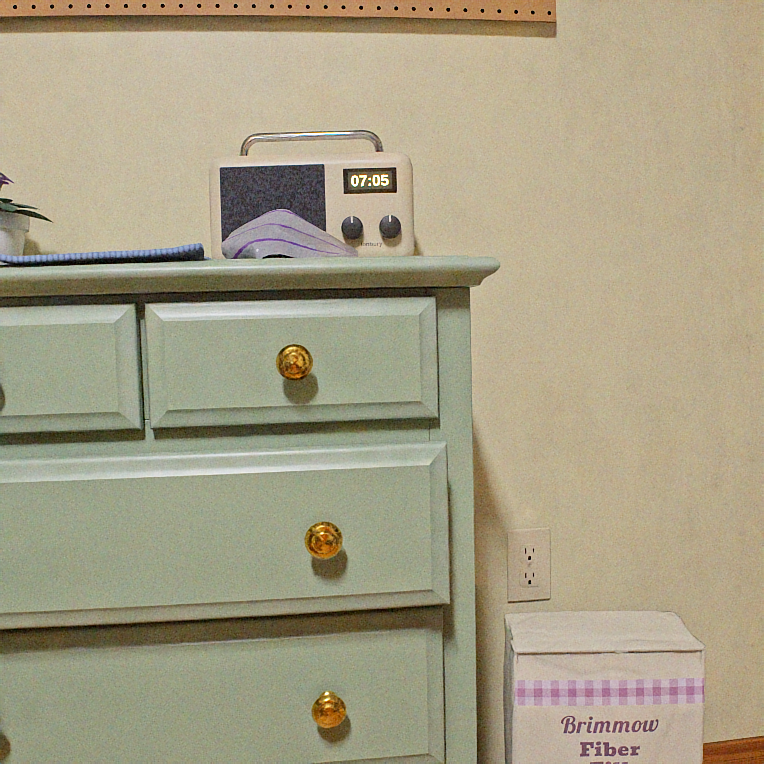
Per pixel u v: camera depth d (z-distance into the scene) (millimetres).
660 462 1159
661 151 1128
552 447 1137
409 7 1048
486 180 1100
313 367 705
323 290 721
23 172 1027
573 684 938
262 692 719
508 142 1100
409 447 685
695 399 1159
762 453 1177
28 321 675
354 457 679
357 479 676
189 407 694
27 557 647
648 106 1121
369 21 1067
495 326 1116
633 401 1147
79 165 1035
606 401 1142
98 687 701
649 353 1145
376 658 729
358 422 733
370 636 727
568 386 1134
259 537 669
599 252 1126
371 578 683
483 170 1099
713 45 1127
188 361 692
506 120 1098
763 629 1198
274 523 670
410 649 733
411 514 683
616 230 1127
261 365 699
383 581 684
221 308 697
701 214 1141
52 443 701
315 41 1060
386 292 728
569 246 1121
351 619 730
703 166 1137
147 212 1050
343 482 674
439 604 700
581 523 1150
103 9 1002
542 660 944
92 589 655
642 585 1168
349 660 727
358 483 676
